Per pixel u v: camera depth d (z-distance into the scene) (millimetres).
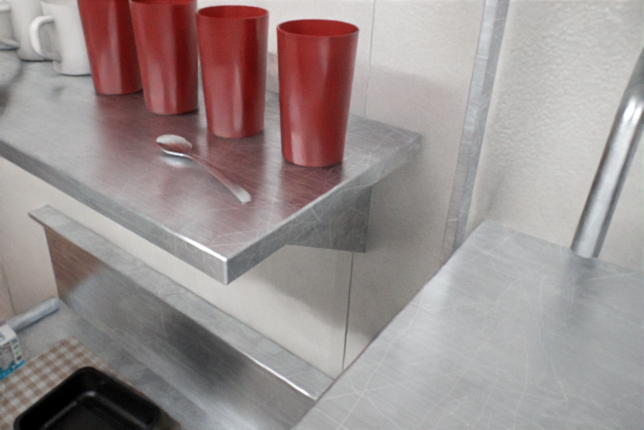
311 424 244
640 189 477
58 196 1239
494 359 281
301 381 824
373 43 594
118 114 625
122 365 1192
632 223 491
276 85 704
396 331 298
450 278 341
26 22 786
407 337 294
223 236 405
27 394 1116
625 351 288
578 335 298
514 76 512
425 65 564
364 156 537
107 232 1147
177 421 1067
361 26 593
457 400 258
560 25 472
